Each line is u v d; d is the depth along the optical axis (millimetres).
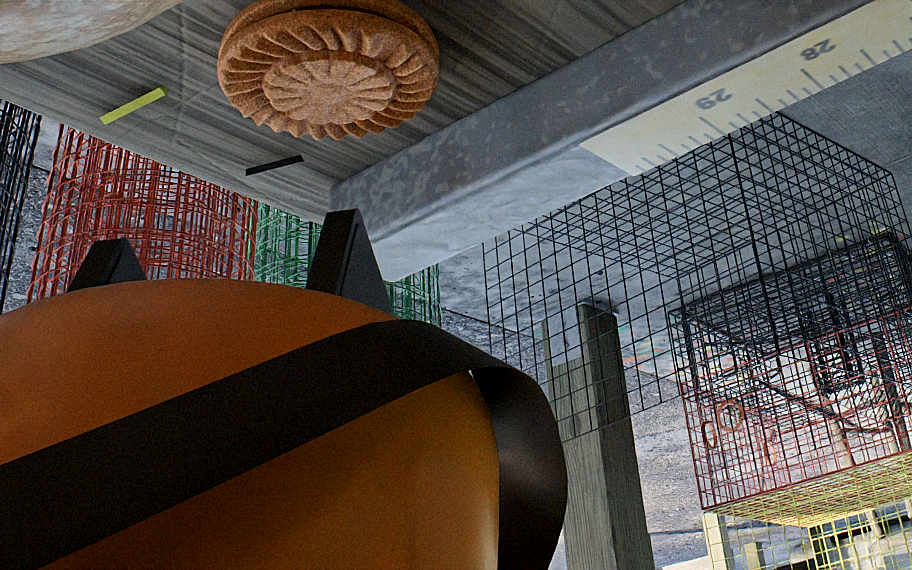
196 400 84
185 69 214
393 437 95
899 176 2174
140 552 74
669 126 222
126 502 70
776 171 2055
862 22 202
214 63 214
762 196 2139
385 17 200
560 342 2406
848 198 2196
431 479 94
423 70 207
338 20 191
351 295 126
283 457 86
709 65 211
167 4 126
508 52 228
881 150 2059
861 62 214
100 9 111
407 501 90
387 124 220
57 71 207
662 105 215
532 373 2829
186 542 76
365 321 106
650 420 3432
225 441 79
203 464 76
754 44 207
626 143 225
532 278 2290
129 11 115
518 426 116
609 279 2365
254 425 81
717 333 2771
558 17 221
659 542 5623
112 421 85
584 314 2409
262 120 211
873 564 6368
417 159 248
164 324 96
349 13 192
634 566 2116
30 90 210
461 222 244
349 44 194
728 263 2344
